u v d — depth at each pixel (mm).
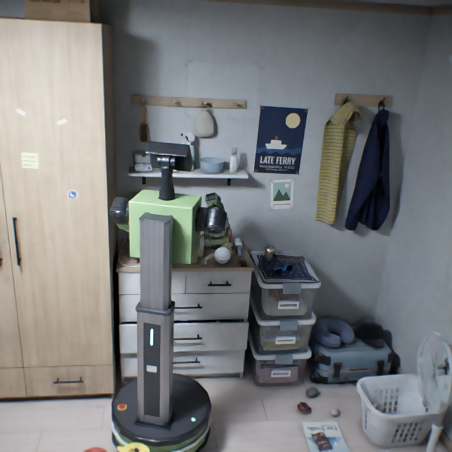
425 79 2995
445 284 2783
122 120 2934
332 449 2682
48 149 2366
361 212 3239
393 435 2679
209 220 2205
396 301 3346
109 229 2607
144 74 2853
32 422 2770
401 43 2964
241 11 2791
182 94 2920
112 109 2769
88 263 2610
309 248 3404
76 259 2593
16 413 2828
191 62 2860
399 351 3303
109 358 2844
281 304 2931
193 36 2809
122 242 3139
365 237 3425
